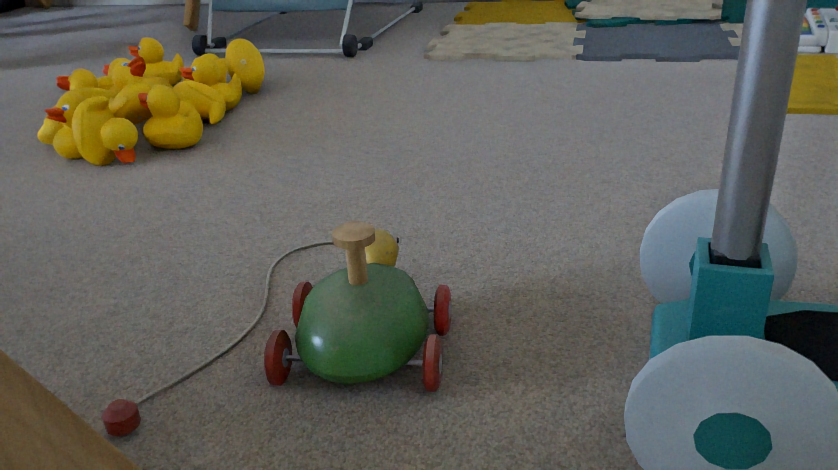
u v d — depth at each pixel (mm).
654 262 583
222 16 2011
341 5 1507
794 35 392
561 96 1186
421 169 934
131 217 846
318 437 503
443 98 1209
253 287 689
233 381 563
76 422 167
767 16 389
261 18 1861
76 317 657
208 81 1169
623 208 802
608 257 707
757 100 409
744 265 455
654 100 1143
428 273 696
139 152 1045
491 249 733
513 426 503
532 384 542
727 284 456
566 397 527
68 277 725
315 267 718
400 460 480
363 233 526
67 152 1010
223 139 1078
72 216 857
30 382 153
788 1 383
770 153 422
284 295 673
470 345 590
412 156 977
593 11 1656
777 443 393
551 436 493
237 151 1029
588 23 1601
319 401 537
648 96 1163
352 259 538
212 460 488
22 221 851
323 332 521
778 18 387
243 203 866
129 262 747
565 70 1329
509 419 510
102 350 609
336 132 1081
